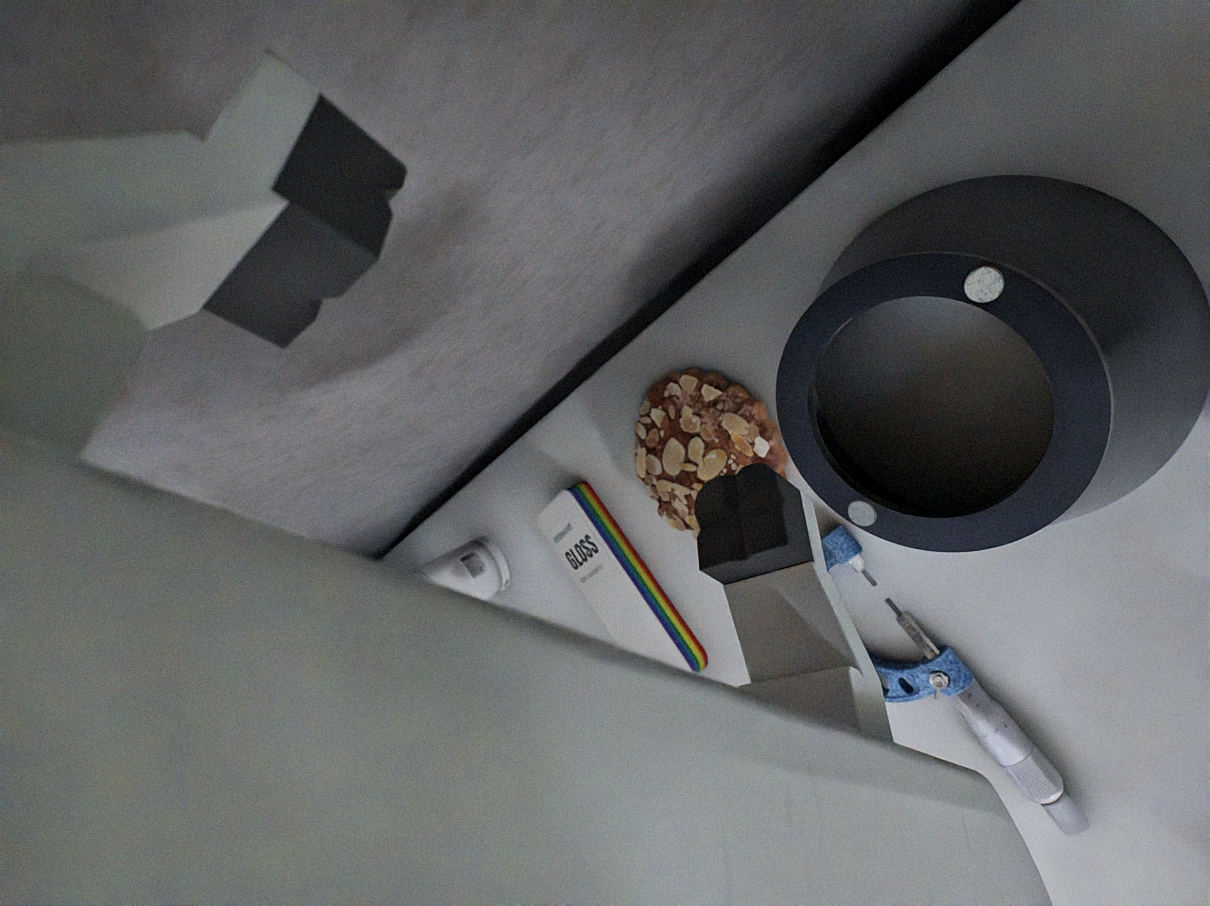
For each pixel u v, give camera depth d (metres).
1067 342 0.169
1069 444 0.176
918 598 0.293
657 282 0.327
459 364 0.282
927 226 0.205
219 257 0.050
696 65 0.163
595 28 0.131
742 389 0.317
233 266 0.055
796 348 0.223
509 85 0.133
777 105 0.209
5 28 0.078
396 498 0.501
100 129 0.096
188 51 0.092
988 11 0.228
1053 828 0.285
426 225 0.166
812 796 0.060
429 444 0.392
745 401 0.314
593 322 0.333
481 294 0.225
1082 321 0.168
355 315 0.191
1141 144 0.194
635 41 0.141
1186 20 0.179
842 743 0.071
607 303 0.315
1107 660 0.248
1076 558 0.243
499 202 0.174
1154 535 0.224
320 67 0.106
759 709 0.060
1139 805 0.257
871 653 0.317
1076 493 0.179
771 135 0.229
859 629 0.321
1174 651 0.231
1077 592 0.247
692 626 0.406
